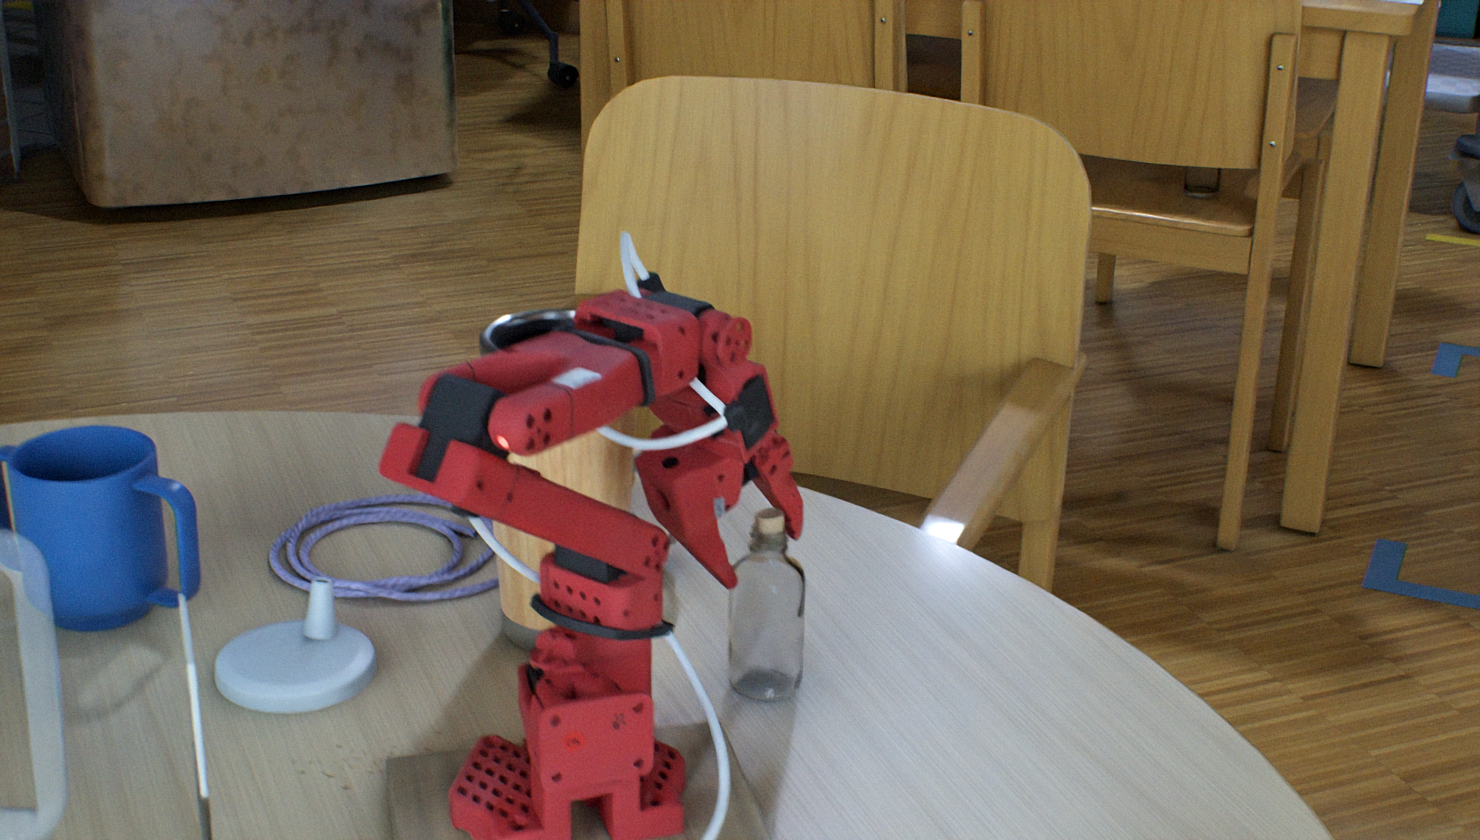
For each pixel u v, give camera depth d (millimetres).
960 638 1165
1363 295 3478
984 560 1253
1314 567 2843
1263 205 2680
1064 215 1648
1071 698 1108
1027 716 1090
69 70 4046
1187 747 1066
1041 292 1672
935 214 1709
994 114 1667
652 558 948
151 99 4006
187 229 4079
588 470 1092
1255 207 2794
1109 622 2689
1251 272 2721
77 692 1094
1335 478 3112
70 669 1116
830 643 1157
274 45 4047
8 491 1315
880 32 2795
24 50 5388
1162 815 1009
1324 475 2891
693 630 1168
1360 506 3024
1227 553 2877
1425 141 4843
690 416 990
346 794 1012
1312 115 3239
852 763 1046
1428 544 2915
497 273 3878
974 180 1687
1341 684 2556
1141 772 1044
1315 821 1007
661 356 930
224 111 4058
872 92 1711
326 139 4162
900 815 1005
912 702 1101
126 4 3925
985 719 1087
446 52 4235
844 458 1791
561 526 895
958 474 1474
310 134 4143
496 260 3946
